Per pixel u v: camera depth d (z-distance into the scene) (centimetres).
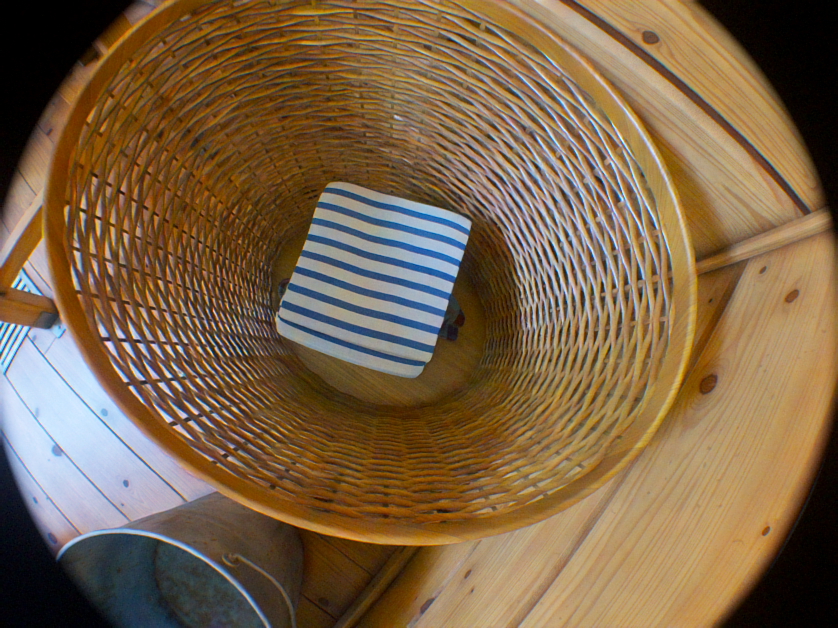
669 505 21.8
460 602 33.8
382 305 37.3
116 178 25.9
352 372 58.3
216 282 41.2
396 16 27.5
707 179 28.7
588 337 32.4
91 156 23.1
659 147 29.6
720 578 15.4
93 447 54.2
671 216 22.8
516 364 45.3
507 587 29.7
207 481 18.2
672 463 24.0
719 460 20.6
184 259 35.2
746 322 26.0
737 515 17.1
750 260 30.0
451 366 59.5
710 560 16.7
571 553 27.1
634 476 26.4
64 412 54.4
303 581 54.2
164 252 32.1
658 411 20.7
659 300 24.4
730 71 20.3
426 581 42.8
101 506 53.1
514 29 24.5
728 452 20.4
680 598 16.6
